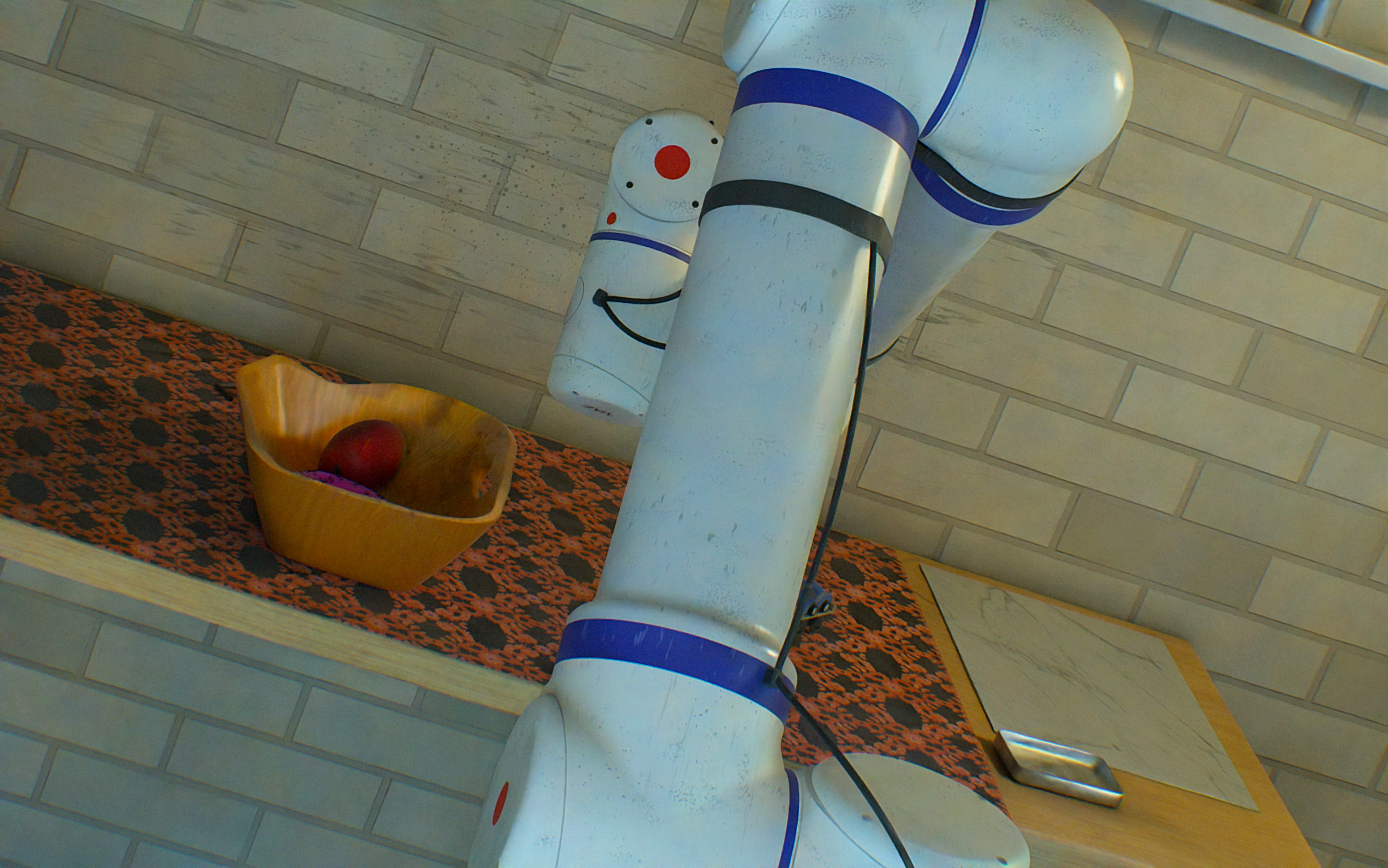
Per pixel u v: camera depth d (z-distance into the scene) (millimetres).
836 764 2404
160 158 3559
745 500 2405
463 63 3566
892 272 2817
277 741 3758
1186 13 3547
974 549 3783
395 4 3540
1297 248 3725
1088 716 3484
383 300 3629
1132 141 3669
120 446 3206
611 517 3515
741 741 2354
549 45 3570
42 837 3761
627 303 3048
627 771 2323
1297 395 3774
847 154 2496
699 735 2337
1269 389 3768
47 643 3697
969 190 2649
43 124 3535
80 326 3455
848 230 2482
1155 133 3670
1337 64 3581
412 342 3645
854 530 3761
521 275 3637
